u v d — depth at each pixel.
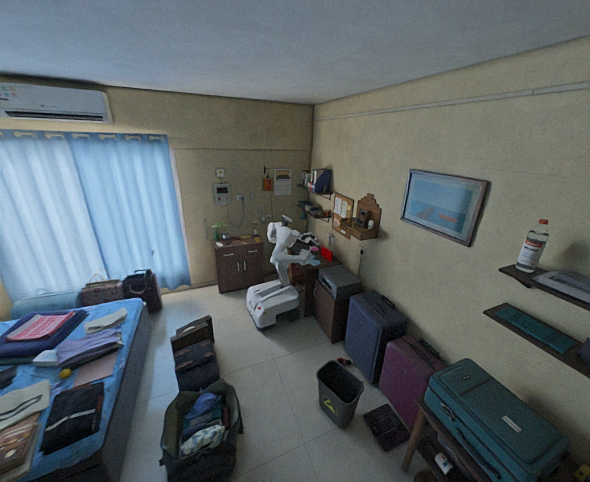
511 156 1.399
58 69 2.001
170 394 2.229
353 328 2.513
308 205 3.643
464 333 1.778
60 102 2.363
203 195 3.380
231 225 3.683
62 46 1.453
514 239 1.429
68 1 0.946
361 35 1.159
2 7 1.011
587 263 1.165
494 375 1.615
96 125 2.673
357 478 1.717
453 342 1.869
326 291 2.787
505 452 1.112
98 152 2.639
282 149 3.578
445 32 1.098
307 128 3.620
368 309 2.318
